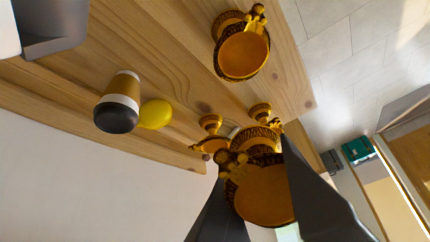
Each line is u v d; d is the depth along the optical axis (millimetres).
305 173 77
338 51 1169
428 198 1925
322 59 1217
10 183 216
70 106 328
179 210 470
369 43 1130
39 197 240
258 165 116
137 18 221
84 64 261
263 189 158
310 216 59
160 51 268
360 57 1235
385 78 1482
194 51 277
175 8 219
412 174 2152
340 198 55
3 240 183
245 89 366
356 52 1191
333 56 1204
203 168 619
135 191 393
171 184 493
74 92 282
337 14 936
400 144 2400
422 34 1085
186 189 532
